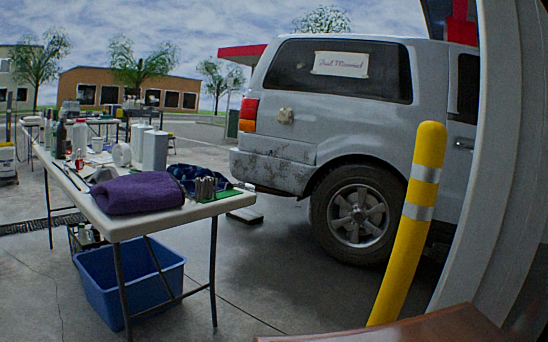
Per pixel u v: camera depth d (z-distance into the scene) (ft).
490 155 2.191
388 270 3.059
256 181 7.840
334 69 6.553
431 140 2.627
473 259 2.326
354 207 6.543
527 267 1.958
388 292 2.997
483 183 2.257
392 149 5.805
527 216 2.004
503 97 2.030
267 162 7.463
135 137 4.556
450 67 5.122
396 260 2.949
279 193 8.879
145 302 3.892
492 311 2.199
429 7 12.905
